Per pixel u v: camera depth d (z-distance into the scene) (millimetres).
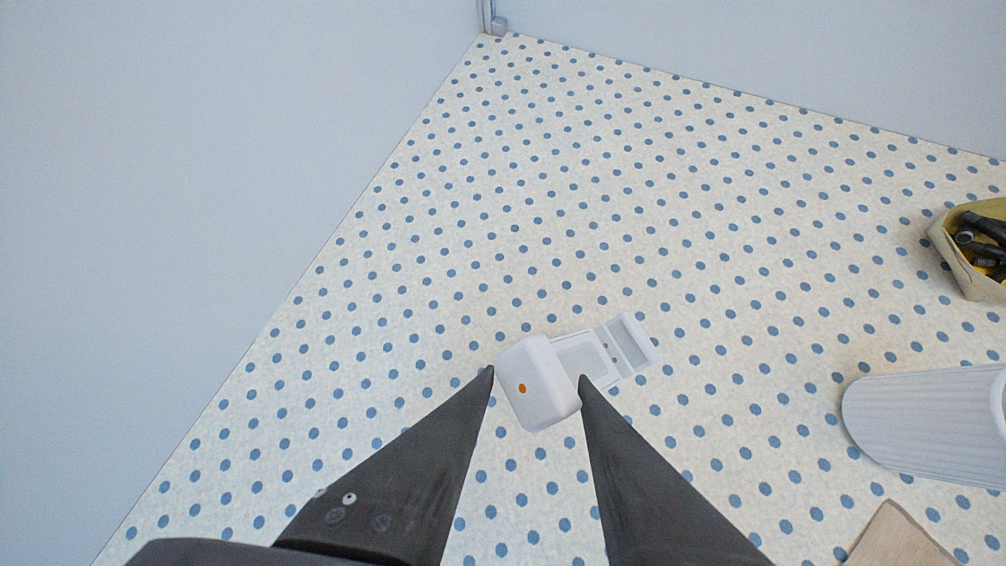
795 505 278
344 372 339
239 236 296
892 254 350
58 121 180
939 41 324
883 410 259
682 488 96
